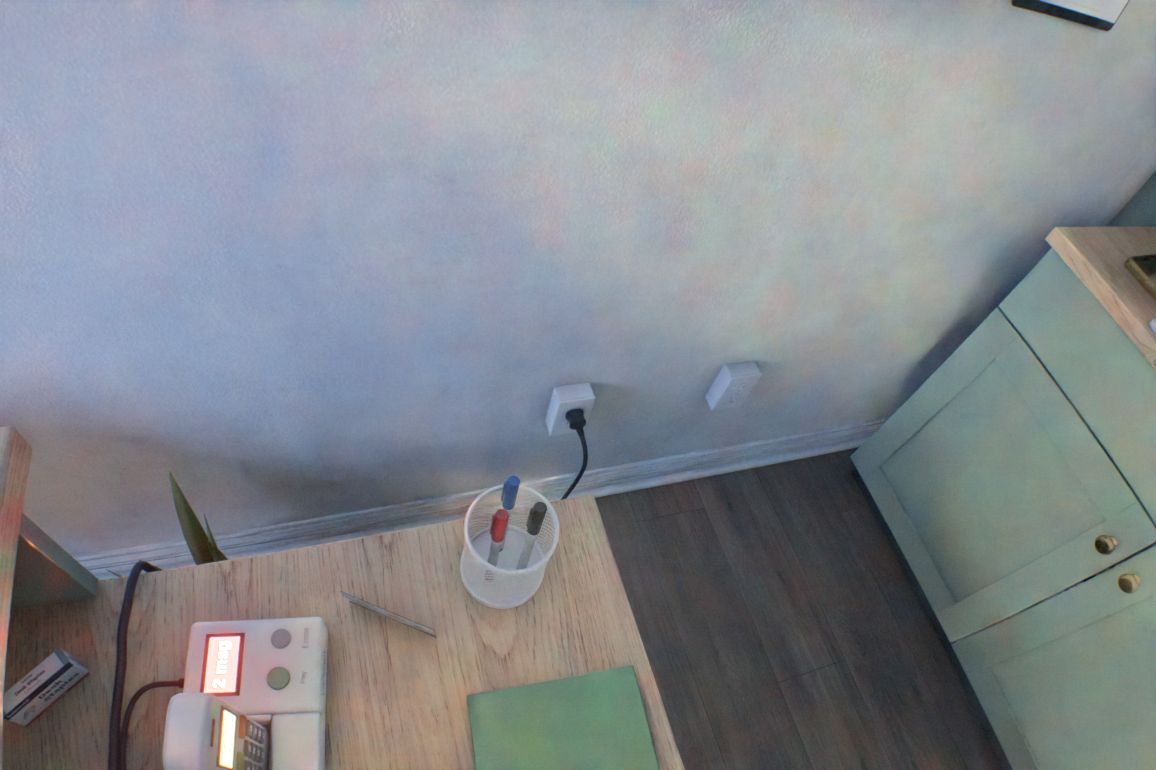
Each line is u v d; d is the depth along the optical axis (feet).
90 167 1.931
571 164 2.498
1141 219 3.779
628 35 2.114
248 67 1.847
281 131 2.051
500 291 2.977
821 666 4.575
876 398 5.277
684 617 4.630
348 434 3.588
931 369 5.117
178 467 3.392
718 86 2.378
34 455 2.963
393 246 2.586
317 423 3.423
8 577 1.121
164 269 2.347
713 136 2.572
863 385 4.986
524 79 2.149
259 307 2.646
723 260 3.243
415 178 2.353
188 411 3.046
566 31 2.046
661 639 4.509
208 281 2.458
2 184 1.864
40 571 1.568
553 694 1.808
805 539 5.176
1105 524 3.319
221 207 2.212
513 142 2.344
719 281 3.377
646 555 4.864
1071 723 3.592
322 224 2.402
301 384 3.125
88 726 1.576
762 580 4.902
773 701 4.374
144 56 1.718
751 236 3.149
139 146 1.933
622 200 2.725
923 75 2.574
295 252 2.471
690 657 4.467
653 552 4.888
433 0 1.849
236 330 2.713
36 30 1.547
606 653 1.955
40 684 1.495
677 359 3.902
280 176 2.185
